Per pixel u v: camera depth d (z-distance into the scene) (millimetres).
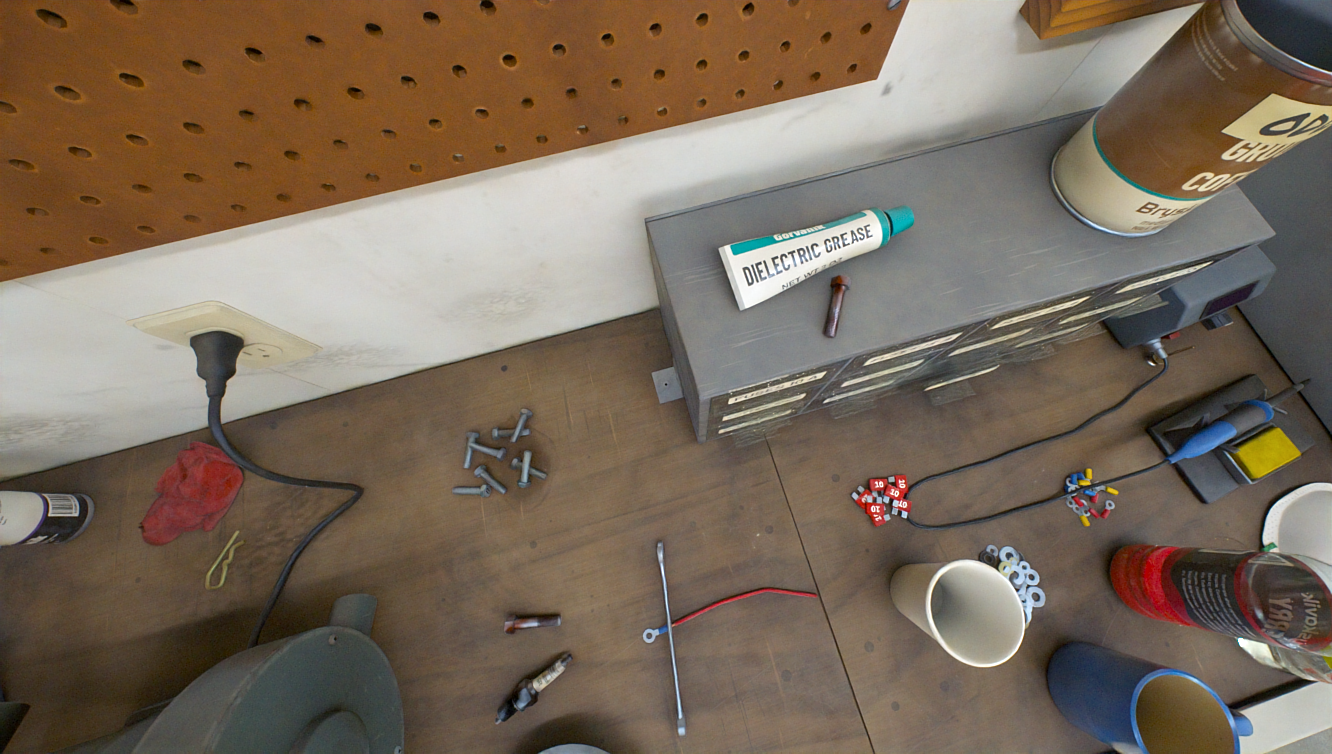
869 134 399
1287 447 499
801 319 343
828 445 529
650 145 342
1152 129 300
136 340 379
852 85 343
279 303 387
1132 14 316
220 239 312
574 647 466
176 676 460
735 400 364
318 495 514
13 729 396
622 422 538
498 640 469
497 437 525
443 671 460
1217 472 509
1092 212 357
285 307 393
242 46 196
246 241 319
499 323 519
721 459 524
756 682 456
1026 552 492
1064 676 434
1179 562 417
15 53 178
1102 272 354
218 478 512
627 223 419
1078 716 418
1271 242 529
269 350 430
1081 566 487
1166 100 288
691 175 384
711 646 466
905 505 501
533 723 446
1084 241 363
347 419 541
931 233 366
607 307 556
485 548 496
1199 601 393
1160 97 291
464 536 500
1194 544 493
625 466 522
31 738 445
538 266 441
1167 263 357
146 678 460
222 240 313
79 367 390
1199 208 372
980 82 378
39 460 512
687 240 365
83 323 346
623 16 228
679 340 361
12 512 449
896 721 445
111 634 472
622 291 530
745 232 367
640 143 337
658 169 367
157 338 384
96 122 207
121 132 213
